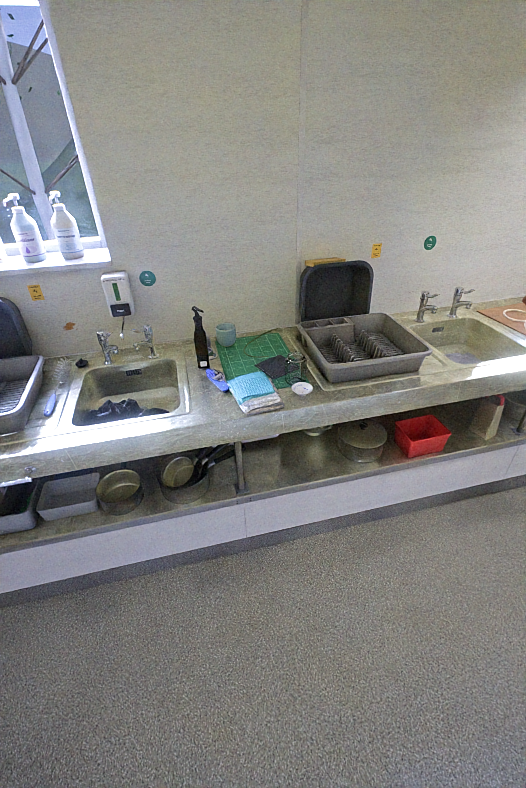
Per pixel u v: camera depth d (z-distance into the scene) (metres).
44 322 1.553
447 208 1.689
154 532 1.626
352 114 1.403
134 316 1.627
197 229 1.495
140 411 1.519
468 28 1.341
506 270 1.946
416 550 1.828
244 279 1.650
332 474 1.696
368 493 1.833
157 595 1.685
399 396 1.369
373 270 1.771
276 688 1.392
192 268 1.573
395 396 1.365
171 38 1.176
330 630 1.548
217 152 1.369
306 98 1.342
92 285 1.518
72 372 1.534
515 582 1.688
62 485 1.663
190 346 1.683
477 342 1.841
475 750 1.239
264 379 1.365
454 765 1.212
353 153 1.476
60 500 1.617
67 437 1.196
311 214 1.566
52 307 1.529
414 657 1.461
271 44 1.240
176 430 1.219
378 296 1.854
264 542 1.850
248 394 1.291
